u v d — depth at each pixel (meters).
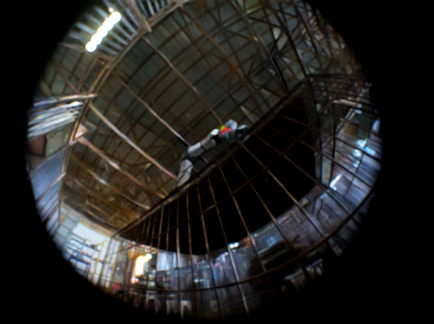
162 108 4.372
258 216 0.520
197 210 0.404
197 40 3.112
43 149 0.798
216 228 0.509
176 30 2.729
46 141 0.780
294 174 0.415
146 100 3.924
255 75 4.625
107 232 5.082
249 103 4.982
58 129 0.925
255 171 0.355
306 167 0.404
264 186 0.404
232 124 0.610
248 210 0.471
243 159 0.323
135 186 6.016
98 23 0.417
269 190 0.426
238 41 3.500
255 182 0.381
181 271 2.713
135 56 2.828
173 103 4.374
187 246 0.601
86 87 2.668
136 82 3.290
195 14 2.509
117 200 6.882
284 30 2.144
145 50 2.824
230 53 3.768
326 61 3.877
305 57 4.087
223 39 3.332
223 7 2.486
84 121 3.255
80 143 3.666
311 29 3.421
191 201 0.364
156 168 6.021
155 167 6.032
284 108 0.269
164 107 4.209
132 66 2.987
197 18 2.589
